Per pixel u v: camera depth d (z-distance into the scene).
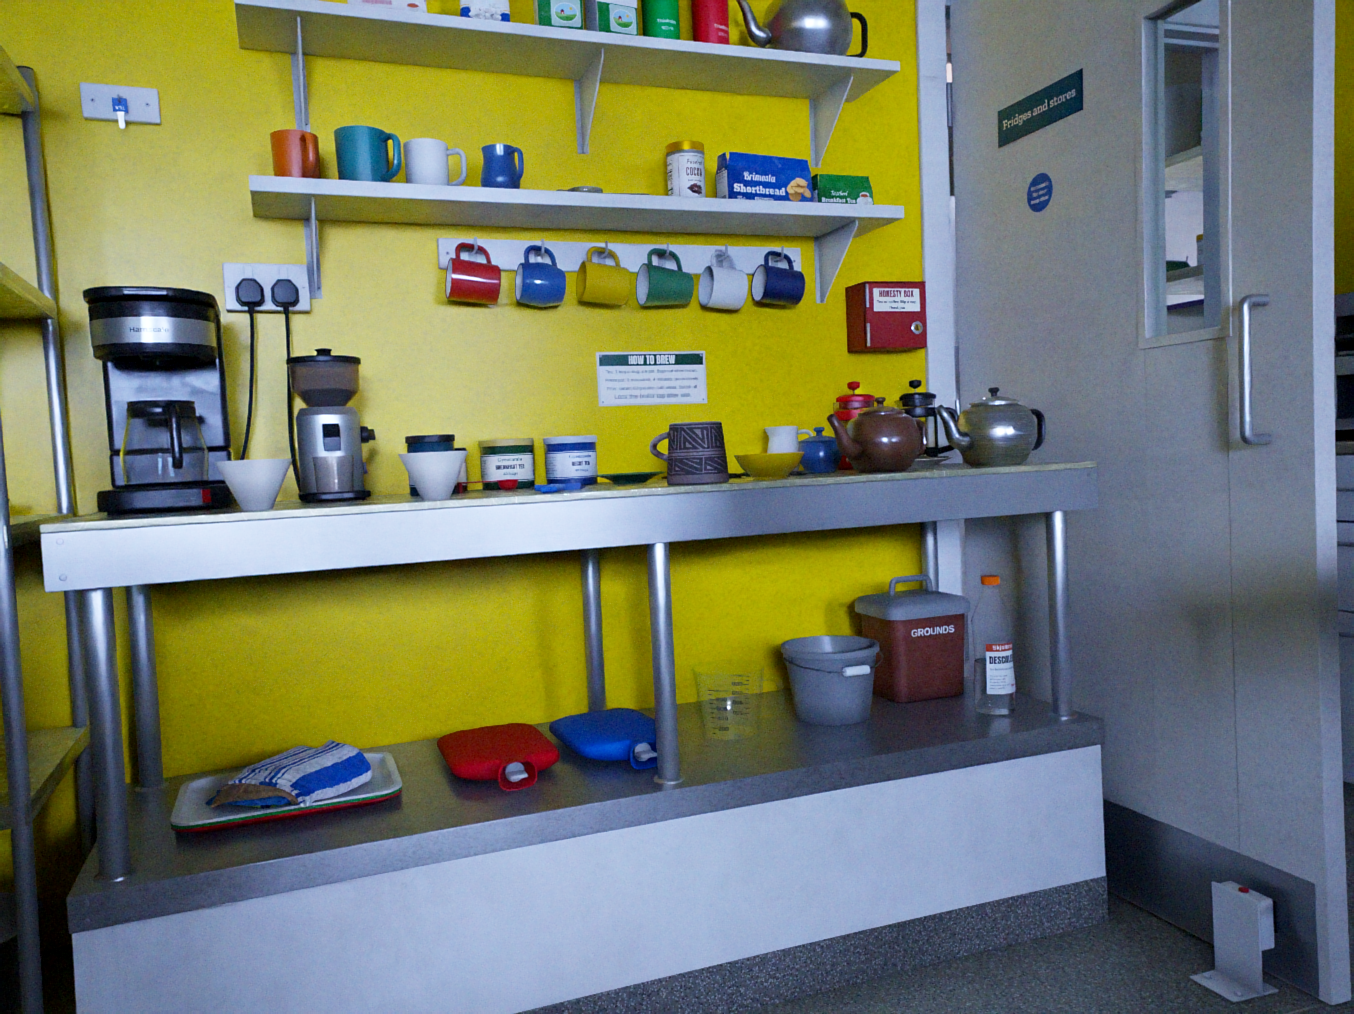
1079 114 2.115
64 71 1.862
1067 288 2.172
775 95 2.336
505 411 2.151
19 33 1.837
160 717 1.944
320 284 2.015
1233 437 1.823
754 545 2.361
